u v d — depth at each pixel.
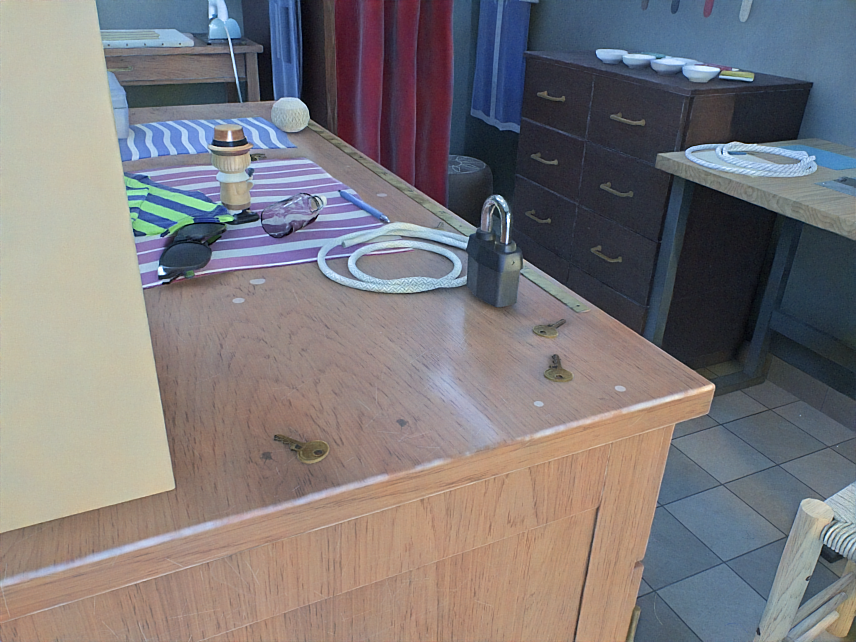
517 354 0.610
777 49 2.068
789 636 1.292
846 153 1.839
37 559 0.392
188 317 0.653
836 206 1.425
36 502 0.409
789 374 2.218
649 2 2.481
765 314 2.162
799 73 2.019
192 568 0.436
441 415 0.526
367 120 2.328
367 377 0.570
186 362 0.582
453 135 3.800
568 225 2.376
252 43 2.764
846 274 1.995
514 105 3.246
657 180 1.971
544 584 0.609
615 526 0.612
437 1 2.297
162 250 0.794
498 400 0.546
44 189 0.342
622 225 2.144
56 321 0.371
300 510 0.444
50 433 0.395
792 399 2.199
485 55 3.360
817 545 1.107
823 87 1.962
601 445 0.557
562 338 0.638
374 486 0.462
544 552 0.589
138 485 0.433
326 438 0.497
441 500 0.505
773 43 2.076
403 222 0.902
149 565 0.413
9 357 0.368
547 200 2.461
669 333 2.183
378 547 0.498
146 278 0.725
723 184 1.606
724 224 2.080
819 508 1.103
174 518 0.423
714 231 2.074
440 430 0.509
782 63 2.061
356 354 0.602
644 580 1.537
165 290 0.703
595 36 2.760
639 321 2.138
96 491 0.423
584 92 2.186
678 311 2.157
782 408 2.152
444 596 0.558
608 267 2.226
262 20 2.822
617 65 2.178
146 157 1.140
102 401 0.400
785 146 1.887
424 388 0.558
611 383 0.573
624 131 2.056
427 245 0.814
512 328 0.653
